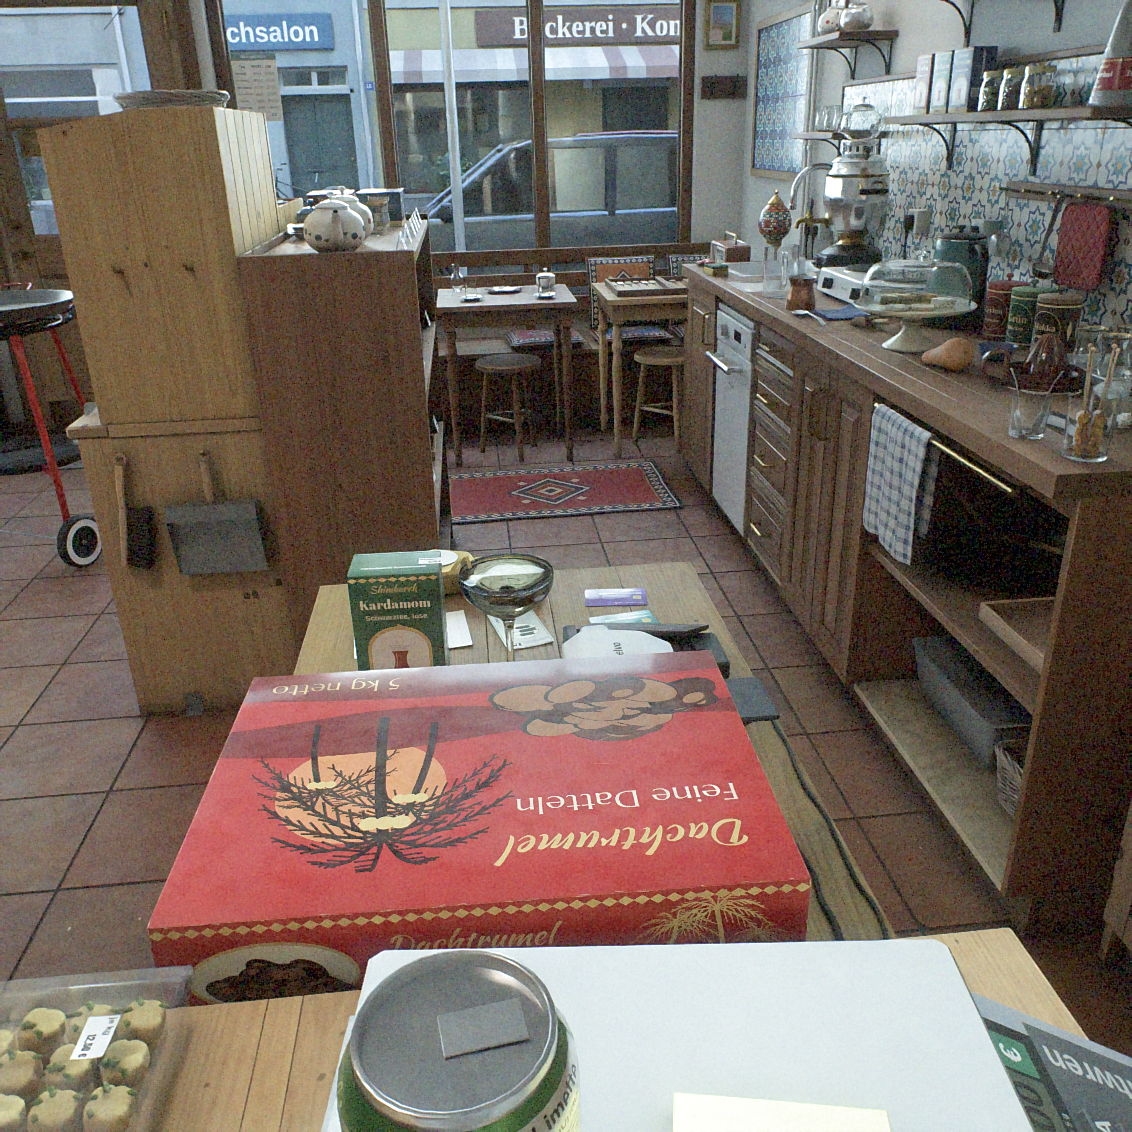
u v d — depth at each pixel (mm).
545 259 5099
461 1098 252
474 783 705
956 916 1885
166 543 2457
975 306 2218
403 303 2240
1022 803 1702
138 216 2162
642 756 729
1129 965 1742
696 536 3687
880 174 3107
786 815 941
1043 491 1497
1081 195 2212
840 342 2396
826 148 3933
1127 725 1658
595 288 4649
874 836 2103
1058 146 2399
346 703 808
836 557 2462
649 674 838
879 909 825
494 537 3726
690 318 3907
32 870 2071
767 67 4570
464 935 602
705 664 851
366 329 2254
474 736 760
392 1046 266
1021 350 2259
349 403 2316
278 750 748
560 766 721
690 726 764
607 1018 409
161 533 2446
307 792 699
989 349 2134
